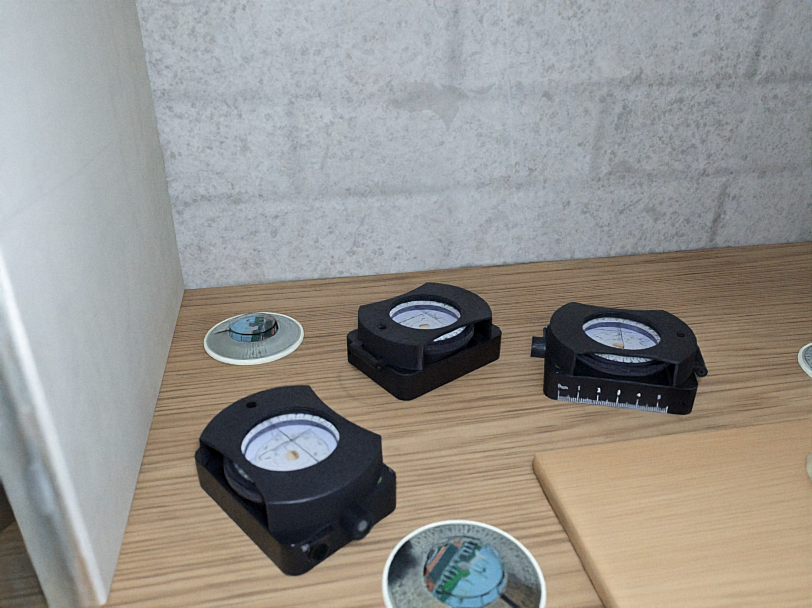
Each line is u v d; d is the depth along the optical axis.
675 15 0.449
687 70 0.469
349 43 0.420
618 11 0.441
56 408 0.207
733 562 0.243
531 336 0.413
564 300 0.456
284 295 0.463
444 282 0.482
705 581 0.235
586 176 0.492
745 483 0.280
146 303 0.344
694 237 0.535
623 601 0.228
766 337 0.411
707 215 0.527
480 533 0.265
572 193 0.497
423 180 0.471
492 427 0.332
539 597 0.240
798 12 0.464
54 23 0.236
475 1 0.422
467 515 0.280
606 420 0.337
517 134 0.467
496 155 0.472
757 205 0.531
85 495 0.227
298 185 0.456
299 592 0.245
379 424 0.334
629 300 0.456
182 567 0.256
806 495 0.273
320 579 0.251
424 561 0.250
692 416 0.340
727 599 0.229
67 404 0.217
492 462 0.309
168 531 0.272
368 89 0.435
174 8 0.393
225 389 0.362
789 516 0.263
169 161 0.433
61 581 0.231
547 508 0.283
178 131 0.425
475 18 0.426
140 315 0.329
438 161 0.466
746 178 0.518
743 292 0.467
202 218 0.454
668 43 0.457
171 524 0.275
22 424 0.200
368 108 0.440
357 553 0.262
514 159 0.476
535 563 0.253
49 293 0.209
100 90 0.290
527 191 0.489
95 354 0.251
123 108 0.330
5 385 0.193
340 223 0.474
